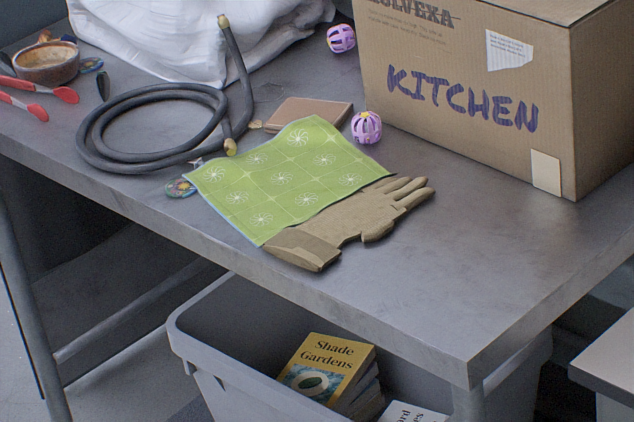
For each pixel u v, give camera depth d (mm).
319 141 2011
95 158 2044
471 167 1910
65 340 2927
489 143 1879
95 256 2907
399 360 2610
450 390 2541
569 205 1802
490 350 1597
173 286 2849
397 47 1936
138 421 2877
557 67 1710
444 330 1622
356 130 2037
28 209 2691
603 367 1681
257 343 2613
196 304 2475
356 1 1956
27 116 2215
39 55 2337
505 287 1675
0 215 2468
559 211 1793
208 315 2503
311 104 2090
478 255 1737
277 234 1815
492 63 1798
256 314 2593
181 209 1921
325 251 1764
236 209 1898
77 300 2913
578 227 1758
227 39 2152
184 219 1898
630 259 2411
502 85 1804
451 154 1946
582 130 1756
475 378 1593
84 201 2764
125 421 2883
